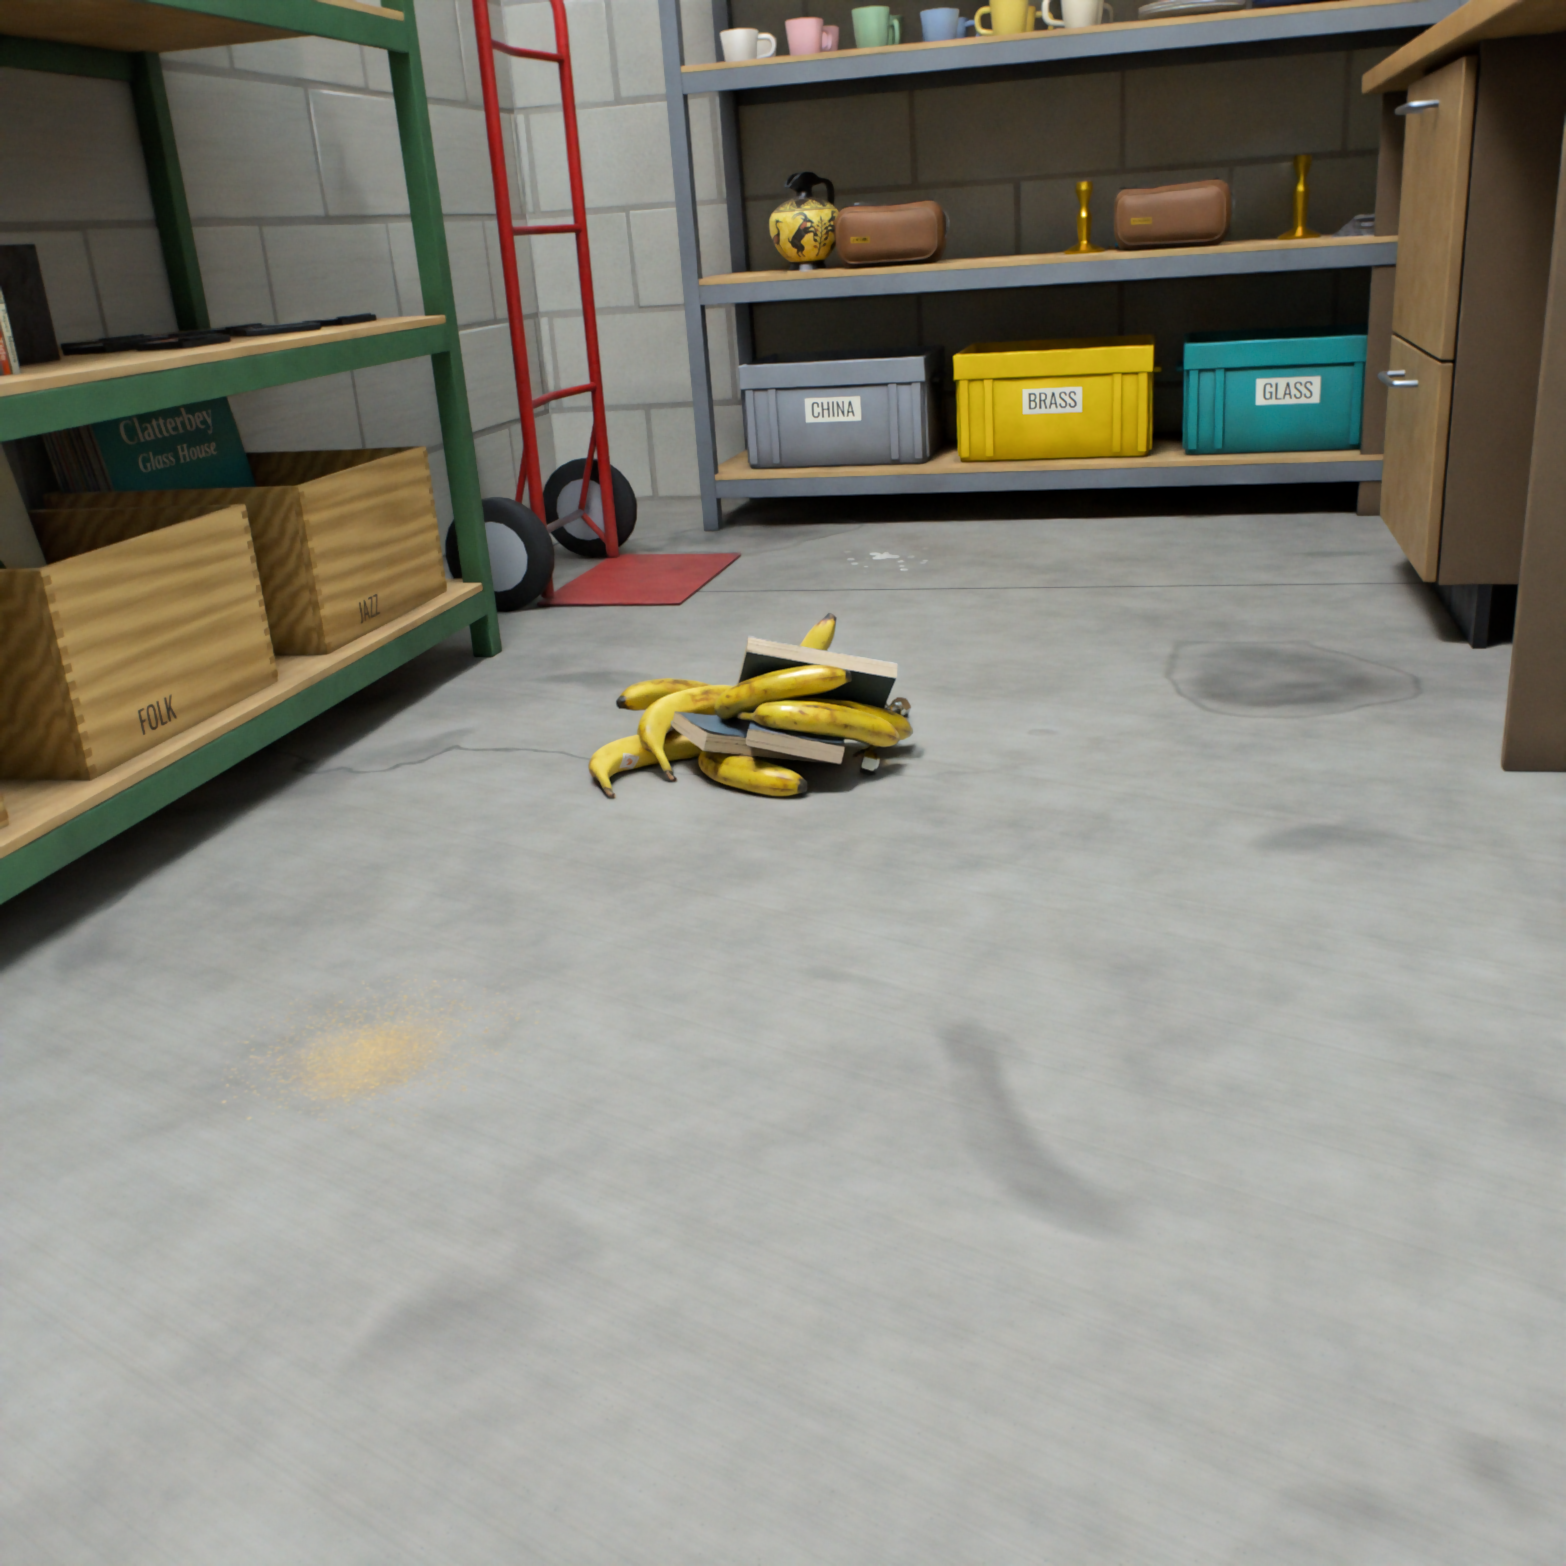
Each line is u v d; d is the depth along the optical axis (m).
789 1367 0.861
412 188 2.178
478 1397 0.855
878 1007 1.250
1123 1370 0.842
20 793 1.541
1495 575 2.056
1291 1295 0.890
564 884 1.534
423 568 2.252
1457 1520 0.732
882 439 3.220
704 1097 1.137
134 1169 1.096
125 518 1.848
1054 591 2.575
